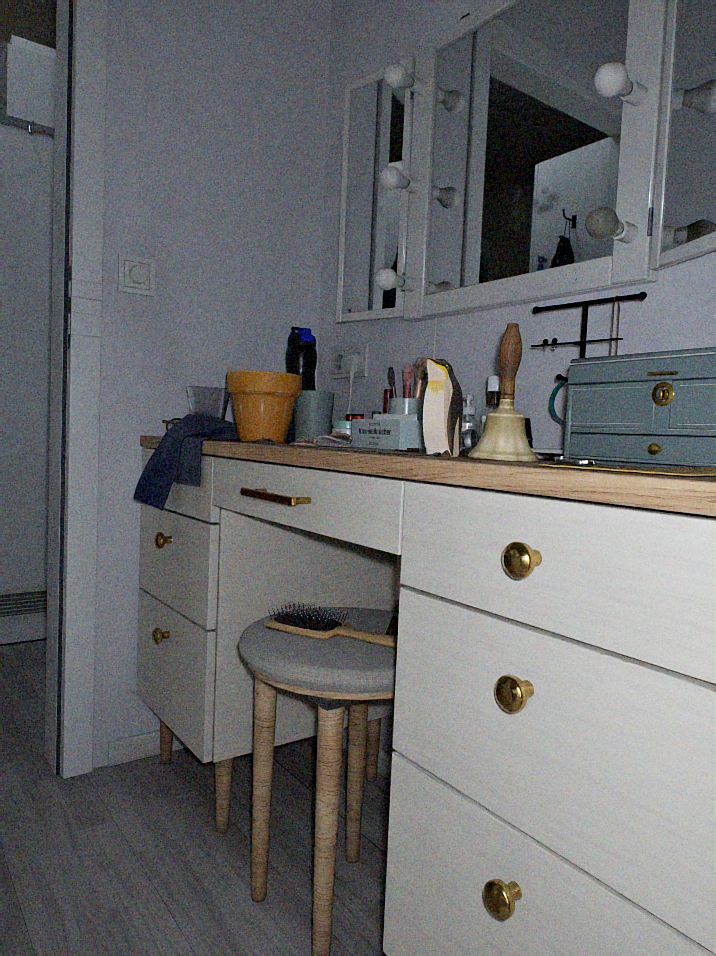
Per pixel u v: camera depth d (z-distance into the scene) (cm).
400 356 150.5
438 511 72.3
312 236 174.6
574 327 113.4
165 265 152.8
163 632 136.4
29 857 119.8
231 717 125.6
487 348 129.4
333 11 172.2
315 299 176.5
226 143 159.1
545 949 60.9
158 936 102.6
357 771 120.7
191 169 154.7
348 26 166.8
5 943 99.9
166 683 138.1
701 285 96.2
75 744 147.4
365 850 126.0
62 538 145.0
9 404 226.6
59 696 147.0
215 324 160.8
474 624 68.0
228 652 124.2
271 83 164.7
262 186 165.3
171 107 151.0
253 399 123.9
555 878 60.0
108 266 145.6
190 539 127.8
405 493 76.7
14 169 222.4
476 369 131.7
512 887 63.0
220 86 157.2
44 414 233.2
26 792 140.6
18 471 229.8
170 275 153.6
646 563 53.0
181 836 127.8
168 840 126.4
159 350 153.4
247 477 108.6
